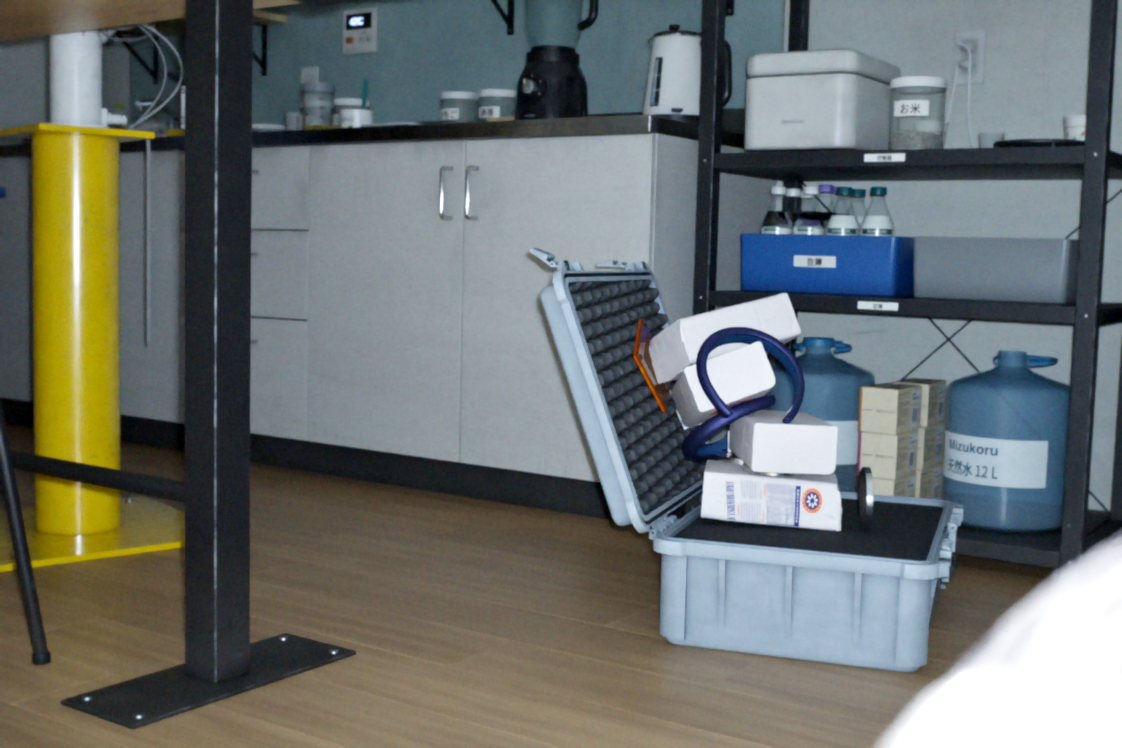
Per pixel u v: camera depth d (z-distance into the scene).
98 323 2.467
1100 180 2.256
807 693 1.723
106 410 2.496
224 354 1.650
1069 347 2.772
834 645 1.840
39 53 4.199
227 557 1.679
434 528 2.691
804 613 1.849
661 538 1.904
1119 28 2.676
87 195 2.432
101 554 2.348
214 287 1.632
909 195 2.946
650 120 2.623
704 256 2.696
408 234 3.008
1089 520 2.641
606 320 2.048
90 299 2.452
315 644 1.859
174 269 3.469
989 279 2.455
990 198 2.846
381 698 1.660
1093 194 2.264
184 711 1.586
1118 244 2.704
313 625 1.974
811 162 2.554
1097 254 2.266
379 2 3.785
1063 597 0.309
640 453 2.005
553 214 2.780
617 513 1.928
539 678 1.756
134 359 3.584
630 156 2.666
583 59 3.408
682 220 2.760
